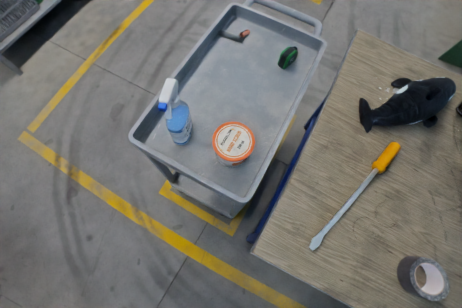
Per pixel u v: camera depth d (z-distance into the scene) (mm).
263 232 693
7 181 1517
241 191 745
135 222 1460
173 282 1356
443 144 792
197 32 1936
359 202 723
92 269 1363
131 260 1388
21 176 1531
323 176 748
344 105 830
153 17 1989
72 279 1341
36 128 1644
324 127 801
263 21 932
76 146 1607
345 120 811
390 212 714
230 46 920
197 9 2024
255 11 911
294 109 774
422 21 2058
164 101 537
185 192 1327
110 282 1344
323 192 732
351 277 654
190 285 1353
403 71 889
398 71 888
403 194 733
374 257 671
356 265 664
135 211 1481
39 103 1710
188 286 1351
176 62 1834
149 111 767
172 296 1331
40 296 1307
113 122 1667
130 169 1564
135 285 1344
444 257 673
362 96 845
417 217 710
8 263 1358
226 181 754
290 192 731
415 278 608
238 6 924
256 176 757
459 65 1883
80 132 1640
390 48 924
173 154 778
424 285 648
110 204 1490
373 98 844
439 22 2057
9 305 1290
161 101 537
